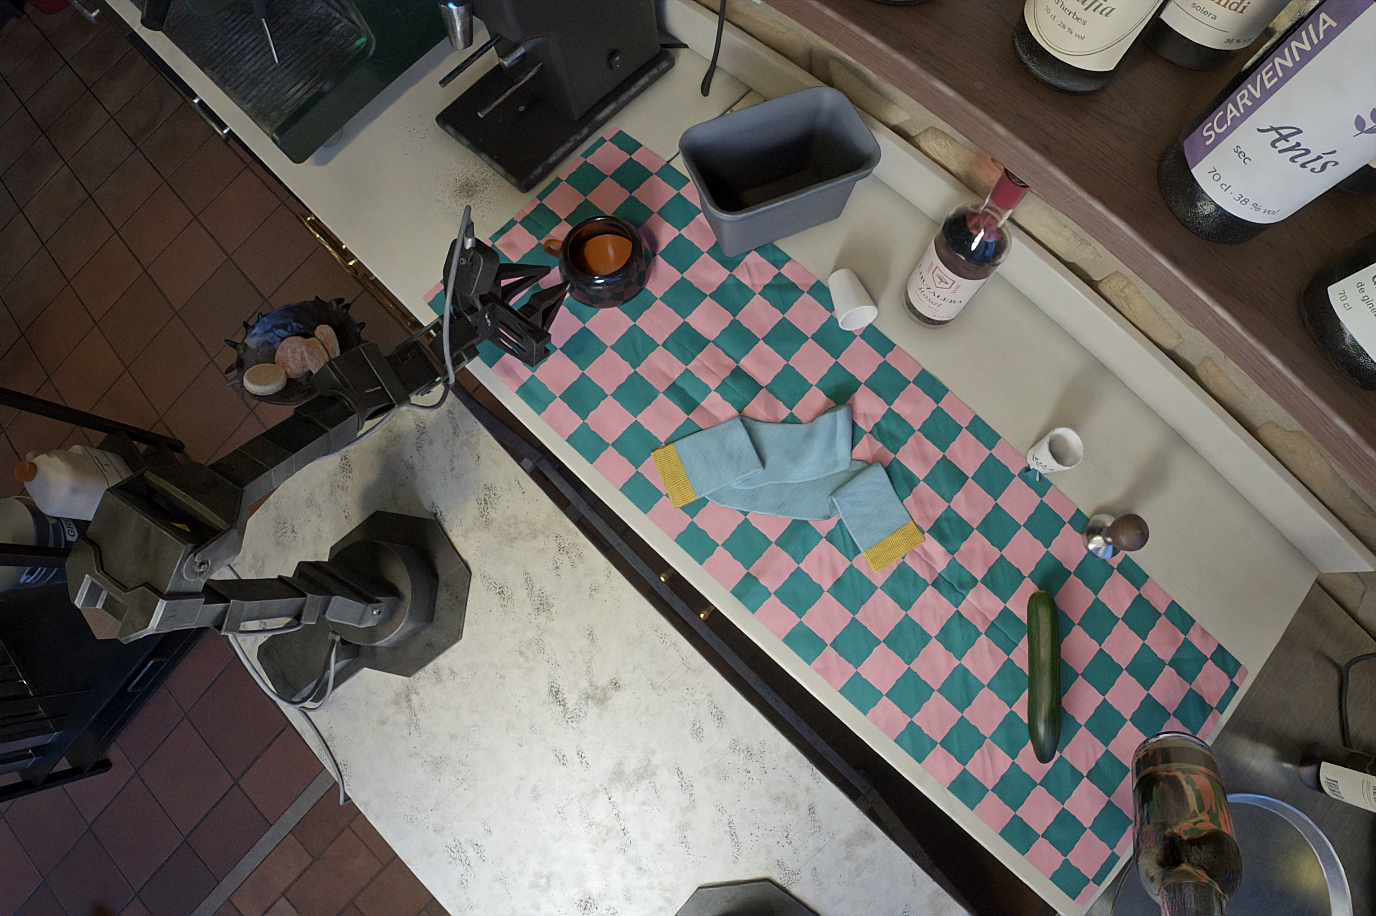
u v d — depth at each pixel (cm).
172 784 160.3
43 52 219.8
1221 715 69.3
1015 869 67.4
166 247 195.1
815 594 74.9
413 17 79.6
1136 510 74.9
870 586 74.8
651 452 78.8
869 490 75.8
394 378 60.5
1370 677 73.4
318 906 152.7
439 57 92.9
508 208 86.5
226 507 43.1
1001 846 68.1
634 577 167.2
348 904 153.0
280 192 196.1
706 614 88.3
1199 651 71.0
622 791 76.4
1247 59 37.8
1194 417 71.8
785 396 79.6
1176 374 69.9
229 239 193.7
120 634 37.9
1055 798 68.7
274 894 153.6
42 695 128.1
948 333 80.4
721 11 73.4
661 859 74.6
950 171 76.9
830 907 72.4
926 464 77.2
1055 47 34.4
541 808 76.3
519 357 71.4
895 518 75.9
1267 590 72.0
